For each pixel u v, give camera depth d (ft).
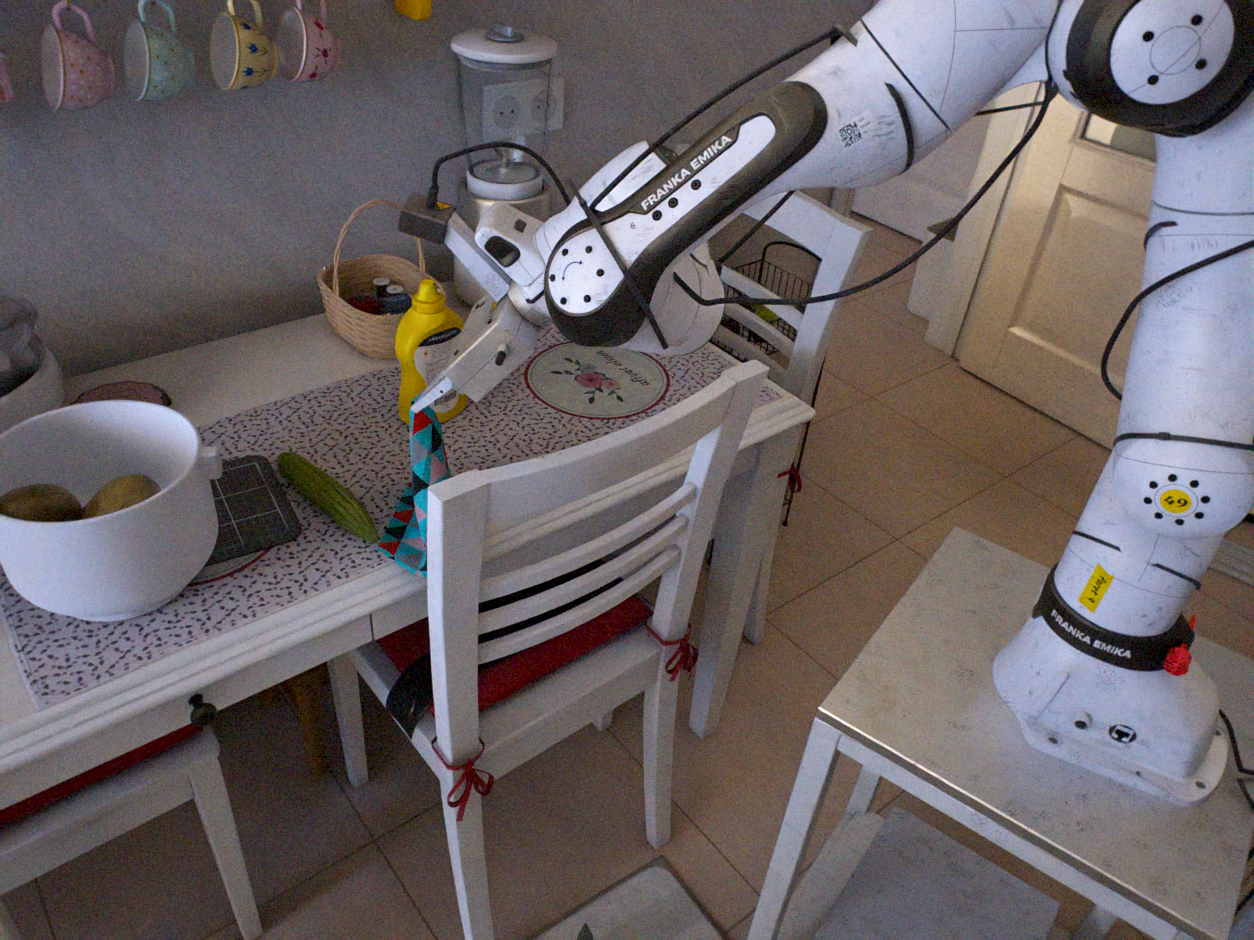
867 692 3.226
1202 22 1.891
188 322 4.580
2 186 3.819
